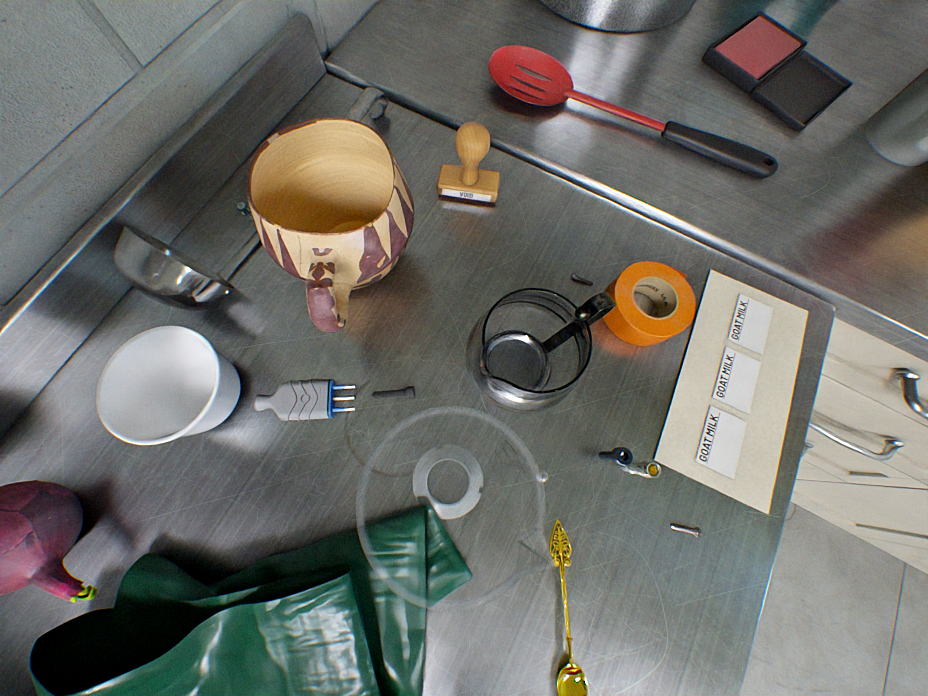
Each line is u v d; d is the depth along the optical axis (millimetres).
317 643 223
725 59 408
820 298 353
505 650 260
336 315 229
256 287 339
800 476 824
